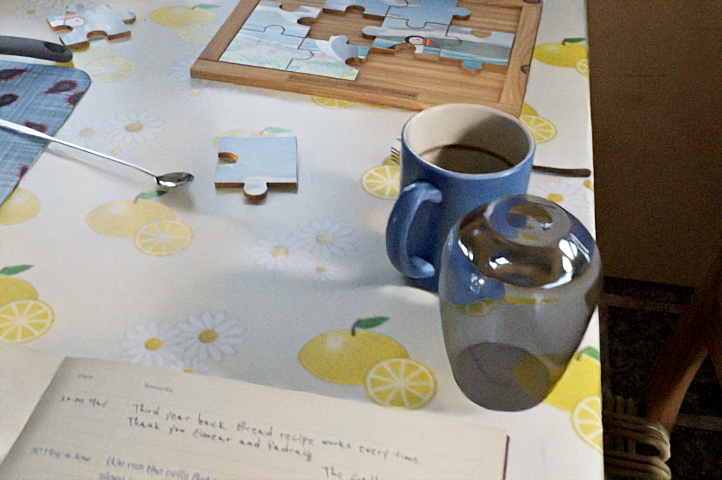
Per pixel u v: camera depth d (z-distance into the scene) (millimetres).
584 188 732
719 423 1561
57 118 782
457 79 842
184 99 813
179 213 696
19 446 528
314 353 594
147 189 717
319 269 653
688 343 903
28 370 567
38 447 525
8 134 762
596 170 1691
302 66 841
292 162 739
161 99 812
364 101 813
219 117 793
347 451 526
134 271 647
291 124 788
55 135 767
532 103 823
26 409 548
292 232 683
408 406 564
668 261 1781
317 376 580
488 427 541
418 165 586
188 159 747
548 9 958
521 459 537
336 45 872
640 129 1629
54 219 687
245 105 808
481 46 877
